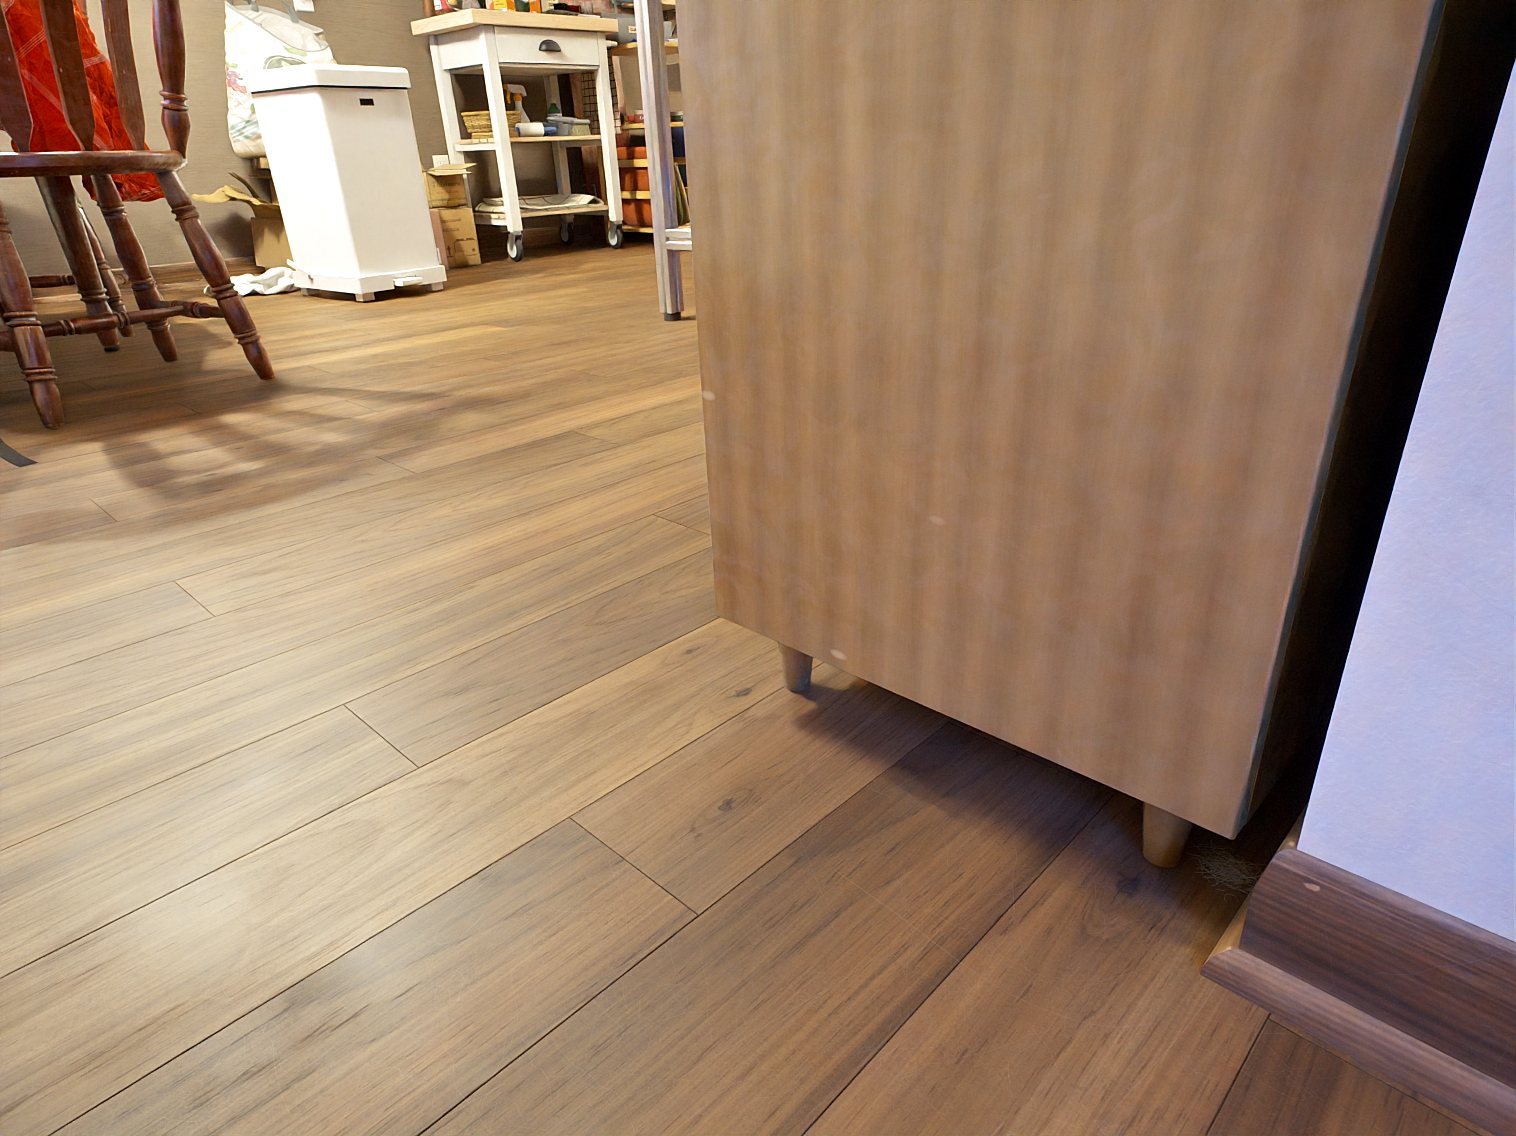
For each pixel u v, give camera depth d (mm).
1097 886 544
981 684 562
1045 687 530
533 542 1059
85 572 1031
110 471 1371
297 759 693
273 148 2860
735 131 555
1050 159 429
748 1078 442
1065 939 510
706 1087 439
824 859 573
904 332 517
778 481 629
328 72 2625
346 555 1046
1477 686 376
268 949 528
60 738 733
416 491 1238
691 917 535
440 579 977
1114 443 452
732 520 677
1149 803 507
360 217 2798
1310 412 389
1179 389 422
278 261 3340
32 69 1798
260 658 836
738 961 505
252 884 575
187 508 1211
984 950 505
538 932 529
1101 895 538
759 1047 457
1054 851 572
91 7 3017
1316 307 375
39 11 1799
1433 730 392
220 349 2239
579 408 1604
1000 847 577
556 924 534
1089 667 505
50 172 1535
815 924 526
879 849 579
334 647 849
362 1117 434
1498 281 330
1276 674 445
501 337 2255
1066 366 457
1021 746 557
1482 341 338
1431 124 367
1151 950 501
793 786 639
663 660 803
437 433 1494
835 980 491
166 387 1876
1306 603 450
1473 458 352
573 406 1619
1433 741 393
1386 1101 422
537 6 3696
